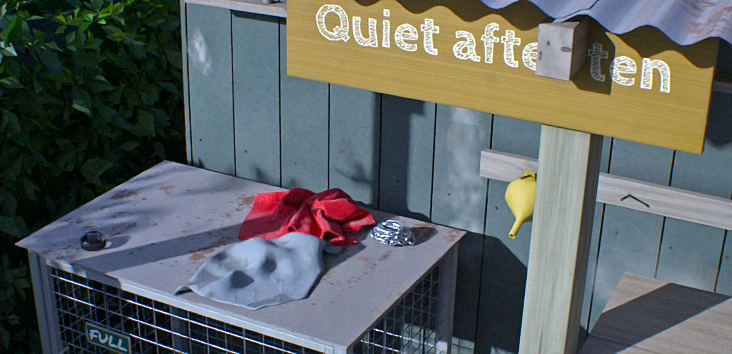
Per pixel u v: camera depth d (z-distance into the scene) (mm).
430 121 2759
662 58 1322
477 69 1448
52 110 3275
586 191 1467
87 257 2560
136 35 3517
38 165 3361
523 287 2813
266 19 2874
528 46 1401
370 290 2448
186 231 2699
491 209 2771
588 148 1435
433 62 1475
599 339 1672
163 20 3591
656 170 2521
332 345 2280
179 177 3001
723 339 1655
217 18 2948
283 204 2749
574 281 1522
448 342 2840
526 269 2788
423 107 2754
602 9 1233
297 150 2987
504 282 2834
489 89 1451
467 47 1443
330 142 2925
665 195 2474
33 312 3451
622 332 1685
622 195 2525
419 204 2868
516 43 1408
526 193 2599
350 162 2919
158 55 3600
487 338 2926
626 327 1696
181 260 2559
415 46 1479
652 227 2580
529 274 1549
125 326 3946
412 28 1470
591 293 2726
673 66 1319
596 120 1395
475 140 2719
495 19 1409
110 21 3642
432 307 2973
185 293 2417
